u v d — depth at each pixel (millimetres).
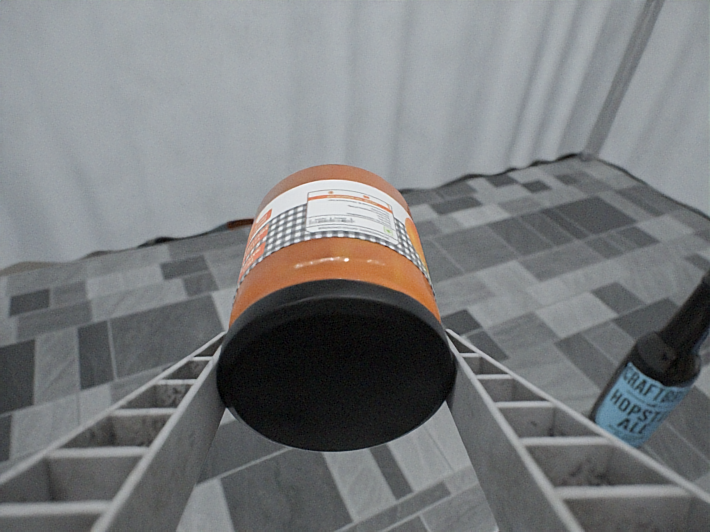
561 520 70
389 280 125
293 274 123
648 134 940
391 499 435
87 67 542
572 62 887
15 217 610
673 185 911
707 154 848
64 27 509
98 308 596
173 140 630
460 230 785
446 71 752
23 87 529
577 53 877
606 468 91
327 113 720
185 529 404
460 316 627
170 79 586
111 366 529
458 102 803
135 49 549
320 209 142
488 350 583
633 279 713
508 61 809
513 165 979
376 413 134
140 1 524
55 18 500
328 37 650
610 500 75
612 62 933
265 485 437
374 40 679
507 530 92
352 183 157
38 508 72
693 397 549
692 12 824
